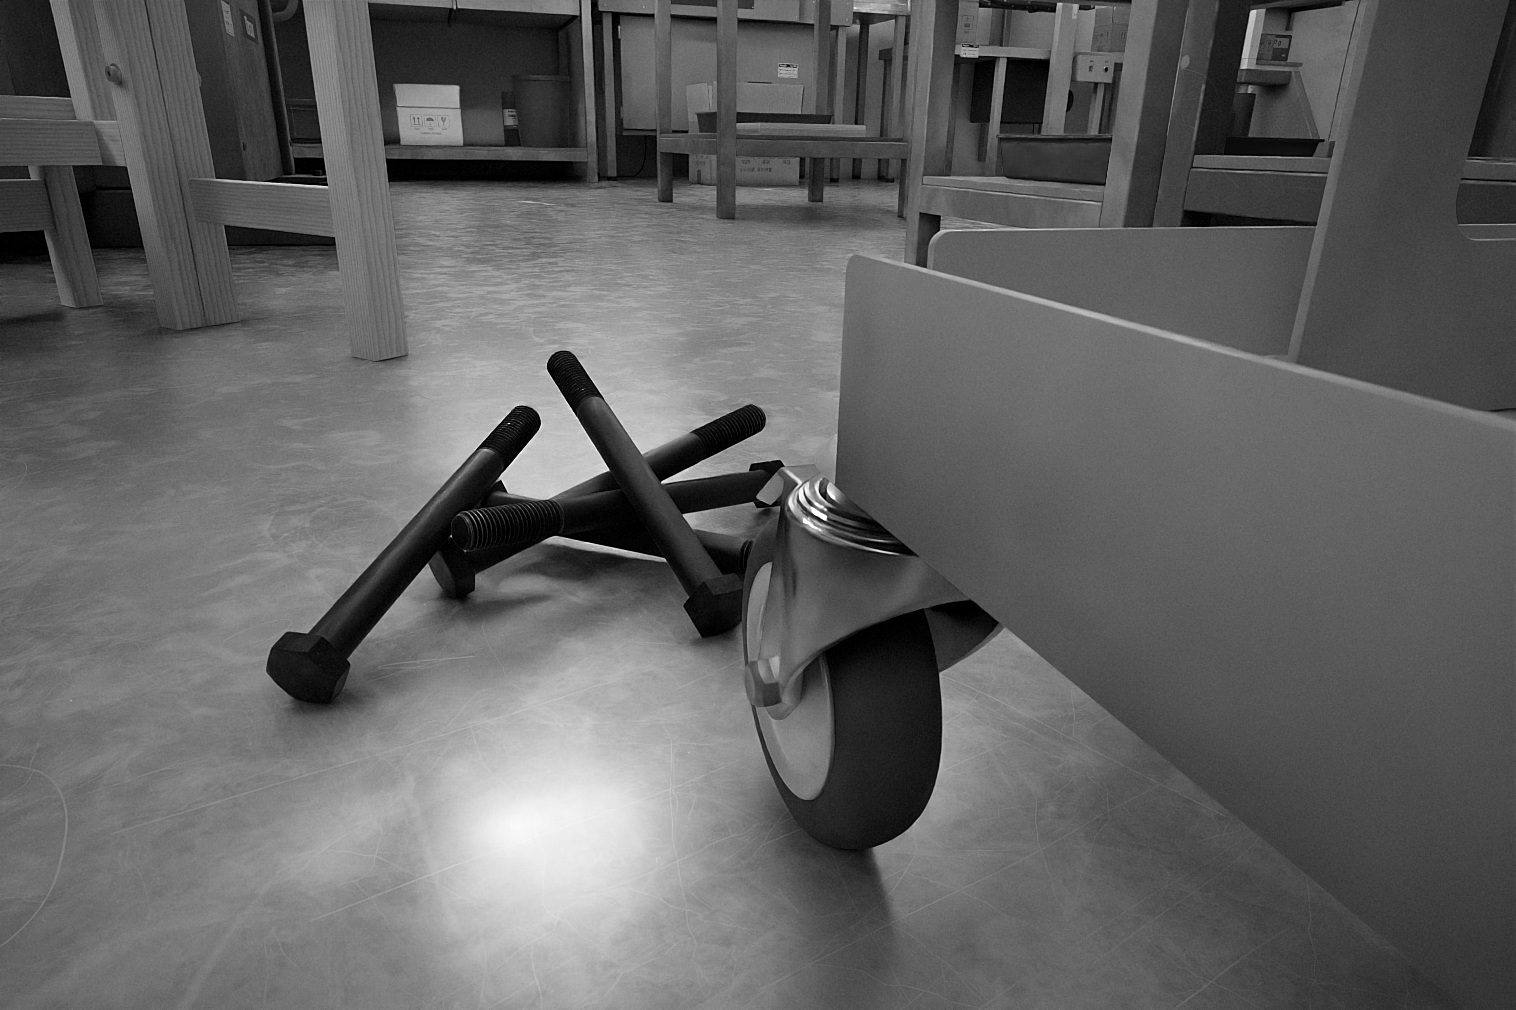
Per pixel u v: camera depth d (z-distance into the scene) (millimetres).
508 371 799
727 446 491
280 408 679
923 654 223
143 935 233
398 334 837
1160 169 1016
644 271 1419
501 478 549
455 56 4562
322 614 390
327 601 401
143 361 808
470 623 385
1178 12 959
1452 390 232
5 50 1249
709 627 373
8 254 1464
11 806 276
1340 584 82
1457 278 220
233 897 245
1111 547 110
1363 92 193
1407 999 222
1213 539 95
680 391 746
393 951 230
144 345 868
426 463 571
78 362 800
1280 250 247
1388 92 195
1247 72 3031
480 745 308
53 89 1400
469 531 370
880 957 231
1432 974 77
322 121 768
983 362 131
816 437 637
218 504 502
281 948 230
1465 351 229
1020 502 126
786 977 225
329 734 312
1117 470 107
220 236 948
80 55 885
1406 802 78
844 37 4517
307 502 507
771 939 236
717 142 2354
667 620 391
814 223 2319
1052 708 335
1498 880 72
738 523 491
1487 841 72
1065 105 4863
